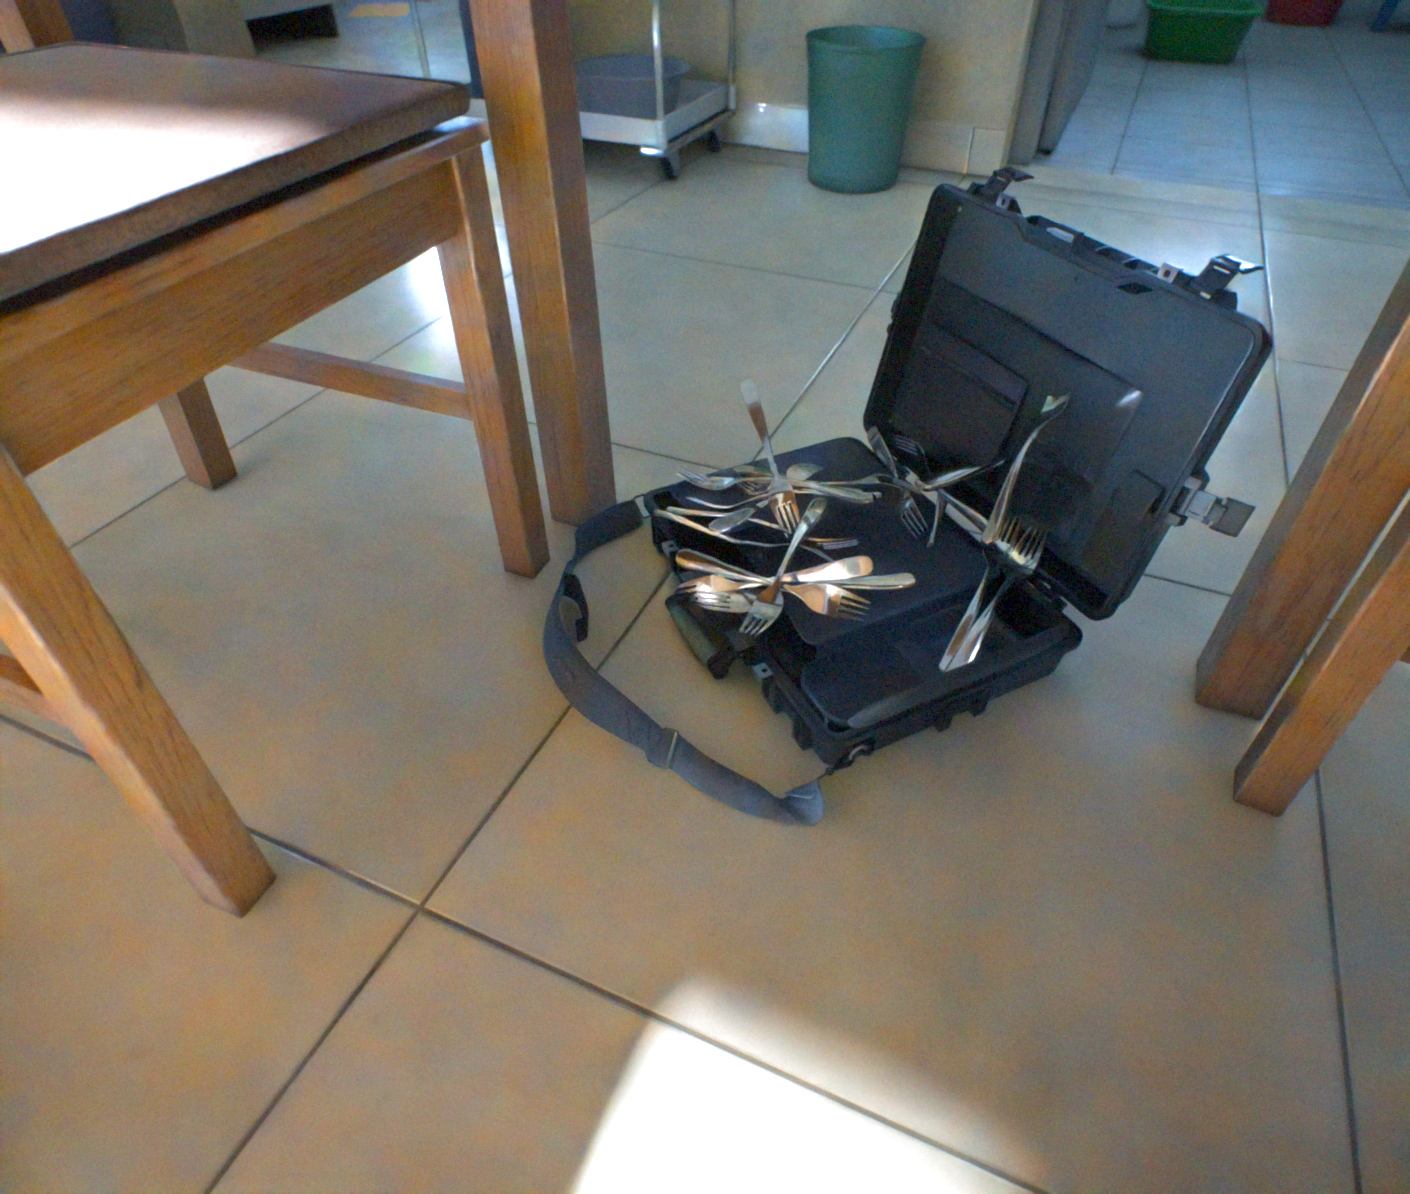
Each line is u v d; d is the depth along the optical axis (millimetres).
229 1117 517
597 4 2029
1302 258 1567
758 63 1967
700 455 1063
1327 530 627
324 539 934
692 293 1431
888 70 1663
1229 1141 510
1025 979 581
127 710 482
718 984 578
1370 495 600
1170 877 639
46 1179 493
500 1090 529
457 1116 518
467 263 673
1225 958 593
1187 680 787
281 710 754
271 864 643
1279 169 1979
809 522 810
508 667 794
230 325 495
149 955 591
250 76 596
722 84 1995
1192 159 2034
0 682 514
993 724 747
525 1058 543
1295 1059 544
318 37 3107
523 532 845
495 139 702
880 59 1645
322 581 882
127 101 545
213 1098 525
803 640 738
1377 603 543
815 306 1396
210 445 972
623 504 940
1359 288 1466
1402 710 761
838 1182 494
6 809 677
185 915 612
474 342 719
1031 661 734
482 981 579
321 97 560
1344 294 1446
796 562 812
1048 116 2006
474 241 663
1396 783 703
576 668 741
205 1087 529
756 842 659
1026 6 1707
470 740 731
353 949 595
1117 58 2928
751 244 1601
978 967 587
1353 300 1428
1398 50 3072
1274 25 3449
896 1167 499
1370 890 632
